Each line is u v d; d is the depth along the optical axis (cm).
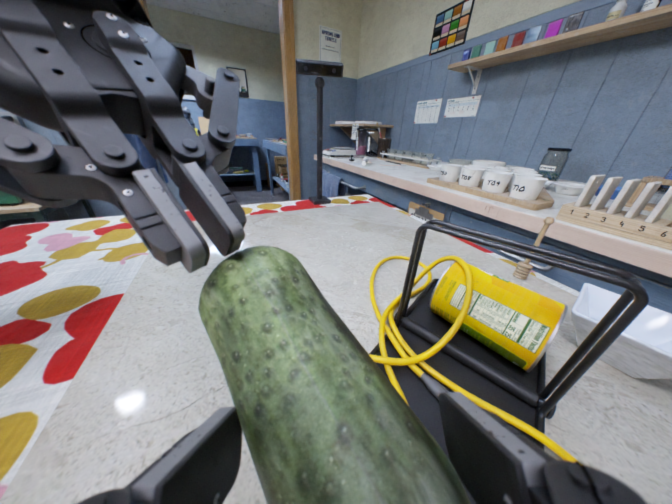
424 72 145.2
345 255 41.3
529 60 97.0
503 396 19.4
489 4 106.8
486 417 6.0
